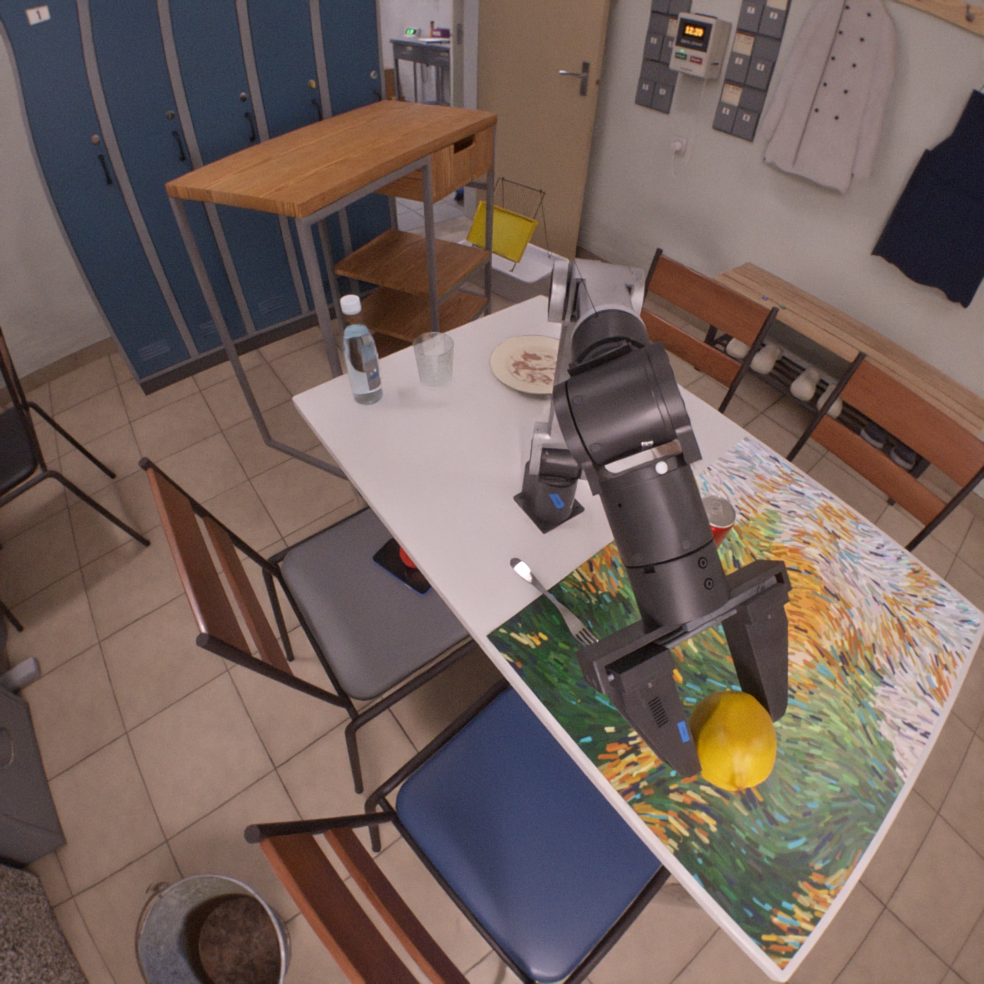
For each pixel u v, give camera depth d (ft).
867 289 6.065
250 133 5.521
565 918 2.225
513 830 2.484
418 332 6.529
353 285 7.923
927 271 5.195
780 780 1.895
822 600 2.444
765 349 7.014
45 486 5.648
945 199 4.630
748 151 6.376
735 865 1.695
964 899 3.223
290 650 4.409
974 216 4.464
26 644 4.345
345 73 5.740
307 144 4.390
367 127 4.808
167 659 4.437
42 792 3.388
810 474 6.424
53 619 4.557
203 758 3.918
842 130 5.089
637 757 1.950
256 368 7.260
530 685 2.123
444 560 2.507
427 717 4.296
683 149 7.077
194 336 6.707
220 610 2.063
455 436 3.067
